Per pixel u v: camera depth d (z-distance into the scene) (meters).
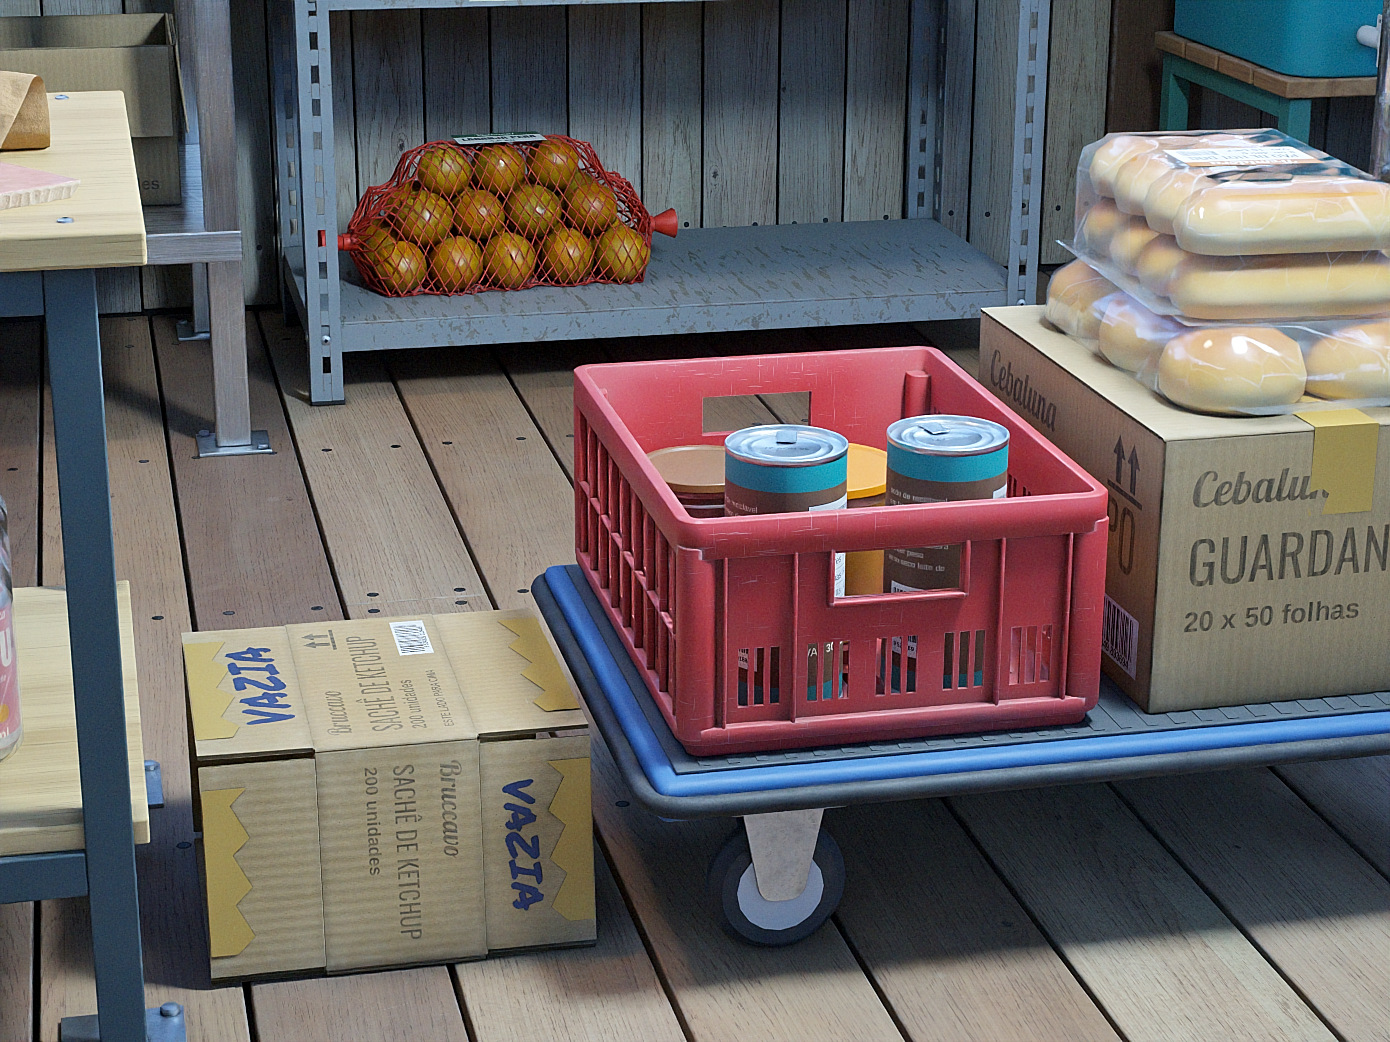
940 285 3.326
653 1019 1.782
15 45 3.194
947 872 1.993
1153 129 3.787
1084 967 1.854
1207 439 1.817
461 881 1.839
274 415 3.122
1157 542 1.834
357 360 3.356
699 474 2.049
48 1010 1.789
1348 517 1.862
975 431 1.851
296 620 2.485
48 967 1.846
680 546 1.748
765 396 3.211
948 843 2.040
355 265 3.411
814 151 3.694
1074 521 1.798
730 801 1.764
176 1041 1.742
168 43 3.043
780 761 1.795
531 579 2.595
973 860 2.013
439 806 1.825
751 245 3.532
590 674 1.970
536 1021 1.778
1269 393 1.847
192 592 2.560
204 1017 1.781
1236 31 3.382
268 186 3.540
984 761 1.813
